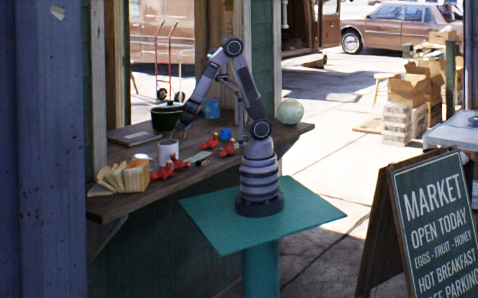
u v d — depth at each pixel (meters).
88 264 2.070
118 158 2.430
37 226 1.655
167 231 2.496
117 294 2.254
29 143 1.666
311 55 9.725
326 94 8.150
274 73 3.214
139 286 2.353
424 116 6.024
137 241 2.347
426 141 4.024
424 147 4.035
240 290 2.891
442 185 2.522
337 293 2.854
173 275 2.535
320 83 9.086
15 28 1.690
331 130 6.102
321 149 5.391
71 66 1.599
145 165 2.063
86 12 2.126
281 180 2.410
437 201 2.474
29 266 1.686
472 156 4.304
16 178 1.699
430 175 2.487
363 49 13.972
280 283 2.956
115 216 1.861
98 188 2.032
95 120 2.146
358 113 6.911
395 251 2.669
